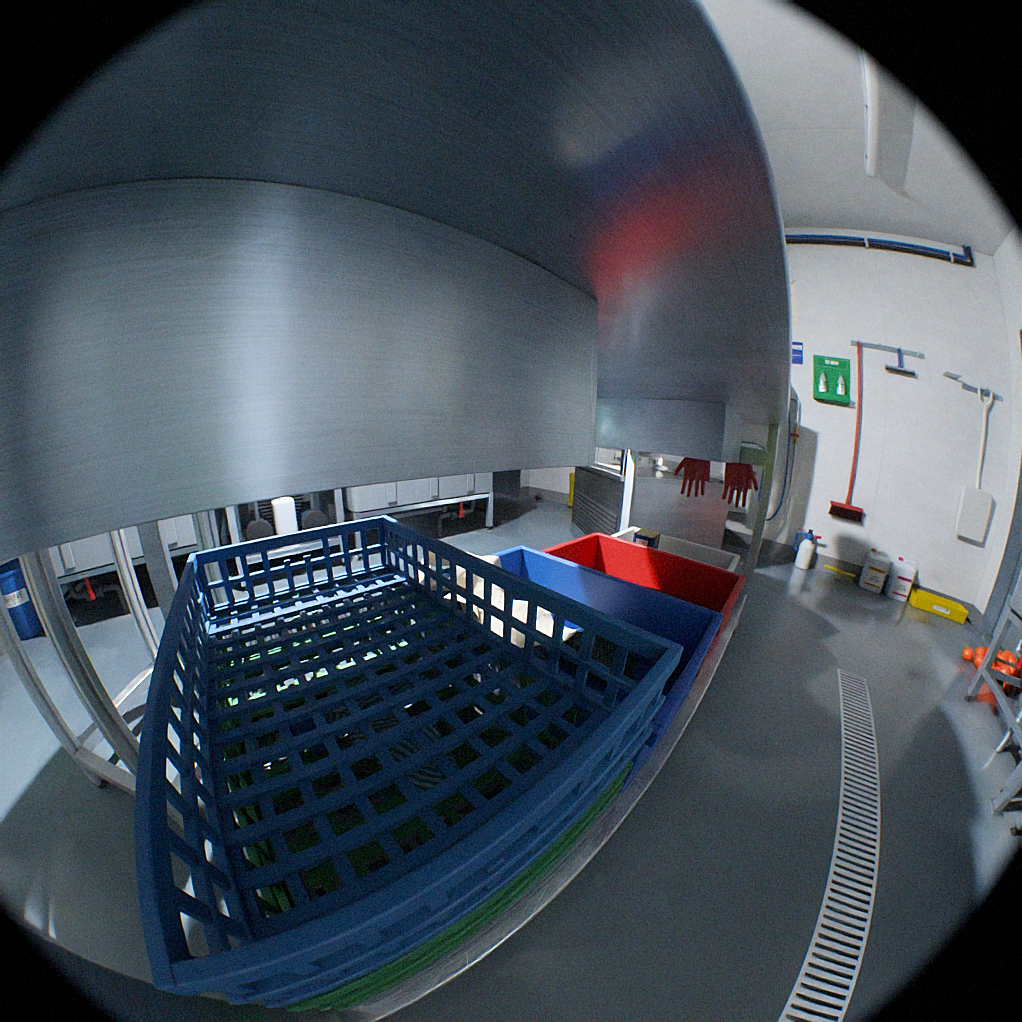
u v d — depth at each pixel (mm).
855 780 393
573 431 267
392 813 204
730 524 2300
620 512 1597
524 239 161
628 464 1392
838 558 1628
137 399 79
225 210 72
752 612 1301
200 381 96
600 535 1262
